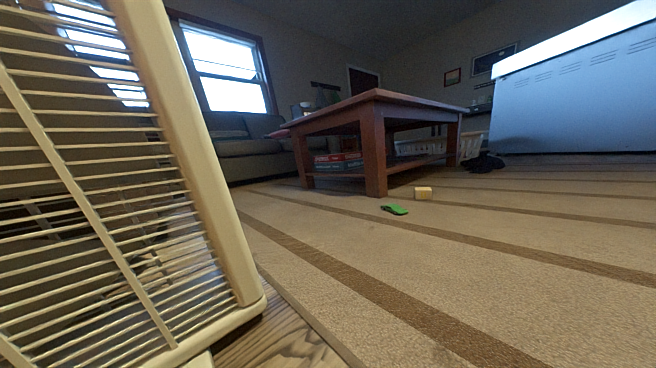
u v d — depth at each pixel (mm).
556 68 1083
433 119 845
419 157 1069
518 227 345
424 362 151
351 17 2326
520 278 225
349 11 2221
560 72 1071
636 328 158
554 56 1080
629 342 149
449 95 3017
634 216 338
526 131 1278
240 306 187
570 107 1065
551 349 150
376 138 574
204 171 147
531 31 2236
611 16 862
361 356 160
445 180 808
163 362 148
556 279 218
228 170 1241
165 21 123
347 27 2507
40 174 121
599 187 509
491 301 199
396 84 3554
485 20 2473
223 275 172
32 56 95
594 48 945
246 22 2006
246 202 812
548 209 407
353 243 354
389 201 595
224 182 161
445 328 176
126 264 128
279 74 2322
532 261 252
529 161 1073
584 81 997
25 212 203
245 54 2063
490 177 770
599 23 896
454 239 329
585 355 143
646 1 778
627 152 1011
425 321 185
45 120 127
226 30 1896
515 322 174
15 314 133
